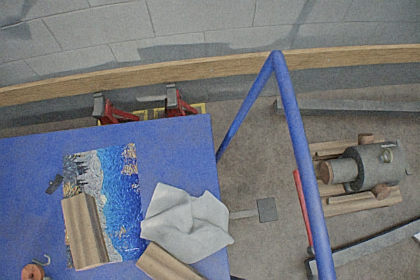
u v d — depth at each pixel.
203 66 1.325
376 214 1.423
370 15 1.116
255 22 1.122
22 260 0.904
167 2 0.980
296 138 0.534
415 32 1.230
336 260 1.194
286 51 1.302
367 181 1.211
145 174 1.017
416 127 1.606
